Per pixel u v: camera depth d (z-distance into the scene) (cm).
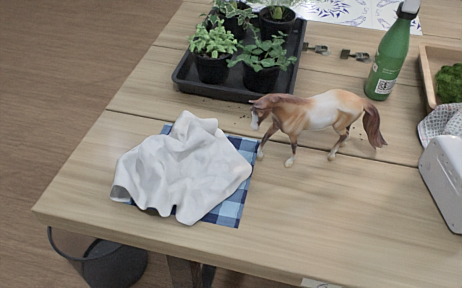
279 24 77.1
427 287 46.1
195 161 55.0
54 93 187.9
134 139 62.5
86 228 52.4
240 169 54.7
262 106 47.0
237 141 62.6
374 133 56.9
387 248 49.7
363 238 50.6
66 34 227.4
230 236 50.3
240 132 64.3
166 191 53.6
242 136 63.7
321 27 90.5
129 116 66.4
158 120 65.9
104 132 63.4
